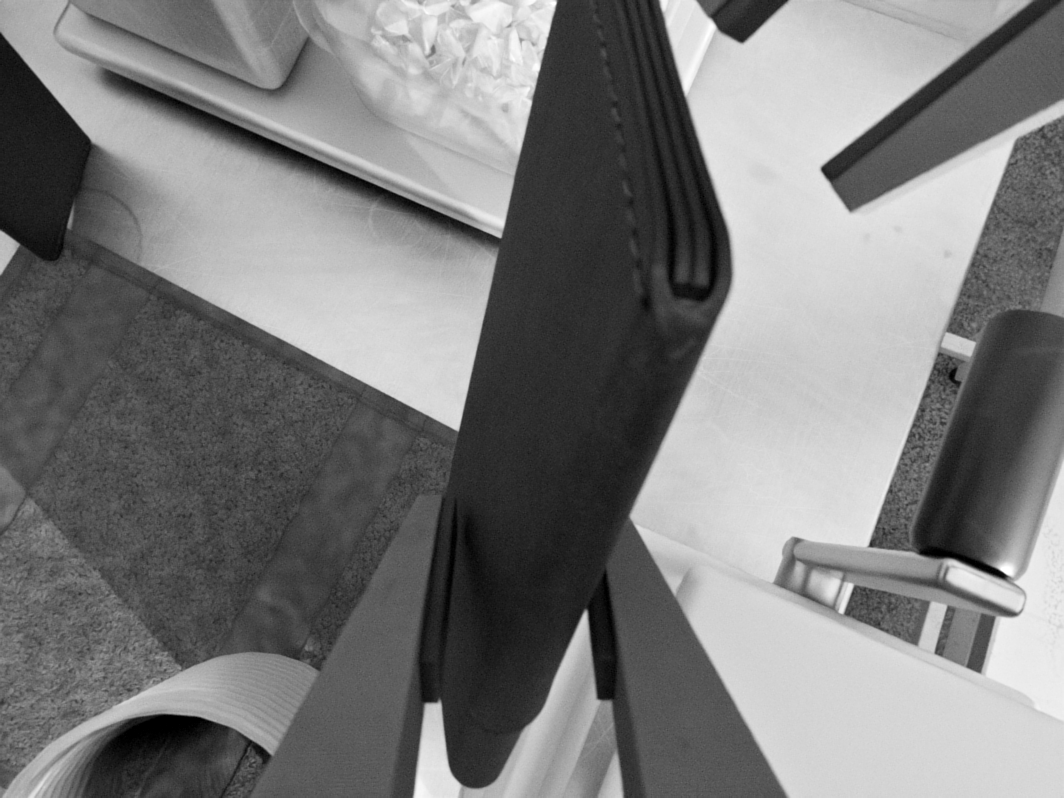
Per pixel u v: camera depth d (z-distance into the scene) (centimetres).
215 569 39.4
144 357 40.7
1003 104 6.8
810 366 42.3
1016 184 136.3
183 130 42.8
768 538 41.0
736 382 42.0
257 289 41.8
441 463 40.5
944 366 131.5
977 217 43.8
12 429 40.0
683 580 15.4
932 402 130.6
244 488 40.0
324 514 40.0
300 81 40.2
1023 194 136.1
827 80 44.5
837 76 44.6
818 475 41.5
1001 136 7.1
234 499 39.9
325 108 40.1
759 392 42.0
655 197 5.8
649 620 9.1
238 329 41.0
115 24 39.3
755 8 8.0
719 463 41.4
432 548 10.5
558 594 8.1
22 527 39.3
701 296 5.6
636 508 41.0
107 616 38.9
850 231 43.4
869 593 126.1
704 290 5.6
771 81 44.4
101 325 40.8
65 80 42.9
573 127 8.6
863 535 41.2
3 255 41.5
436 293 42.1
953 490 18.5
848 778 14.7
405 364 41.5
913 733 14.8
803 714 14.8
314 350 41.5
